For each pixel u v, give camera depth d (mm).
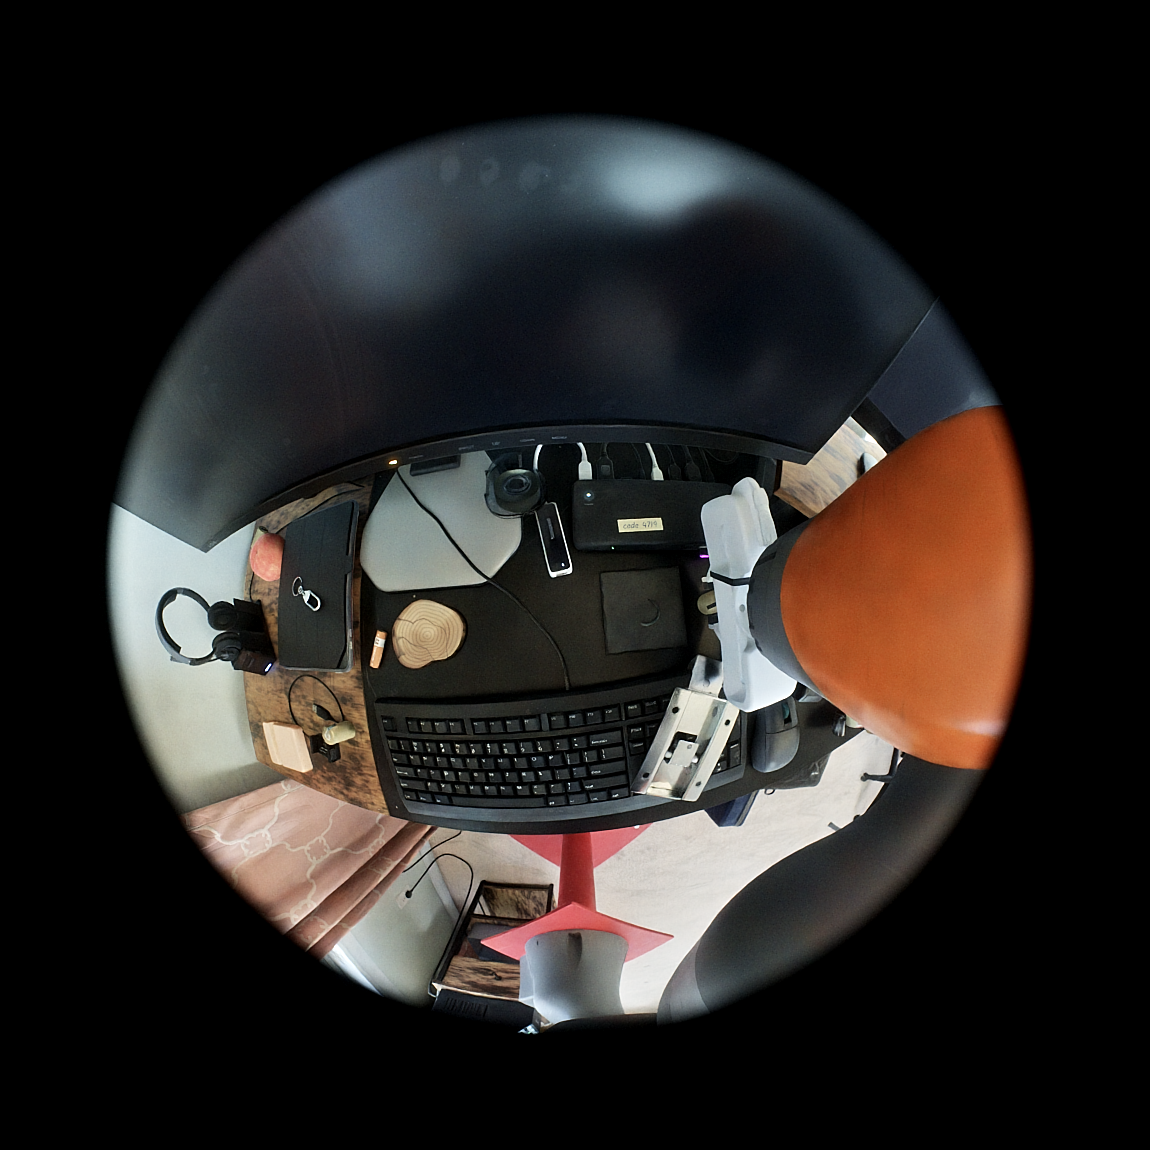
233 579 357
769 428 179
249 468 144
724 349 123
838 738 278
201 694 204
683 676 292
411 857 528
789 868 59
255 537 344
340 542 327
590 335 125
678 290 92
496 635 333
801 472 244
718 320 105
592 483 344
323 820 349
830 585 79
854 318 64
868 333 67
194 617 228
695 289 89
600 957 204
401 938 308
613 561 352
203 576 263
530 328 119
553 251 75
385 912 356
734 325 105
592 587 345
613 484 343
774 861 728
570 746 282
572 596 343
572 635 332
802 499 236
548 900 664
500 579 349
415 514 359
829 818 757
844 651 68
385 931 284
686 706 283
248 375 74
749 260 63
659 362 141
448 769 273
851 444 260
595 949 226
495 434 198
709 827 841
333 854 305
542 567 351
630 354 137
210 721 205
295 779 264
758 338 109
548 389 163
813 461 249
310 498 389
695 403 170
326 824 353
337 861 291
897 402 121
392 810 270
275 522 382
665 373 148
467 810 264
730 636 243
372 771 284
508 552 345
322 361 99
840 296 57
